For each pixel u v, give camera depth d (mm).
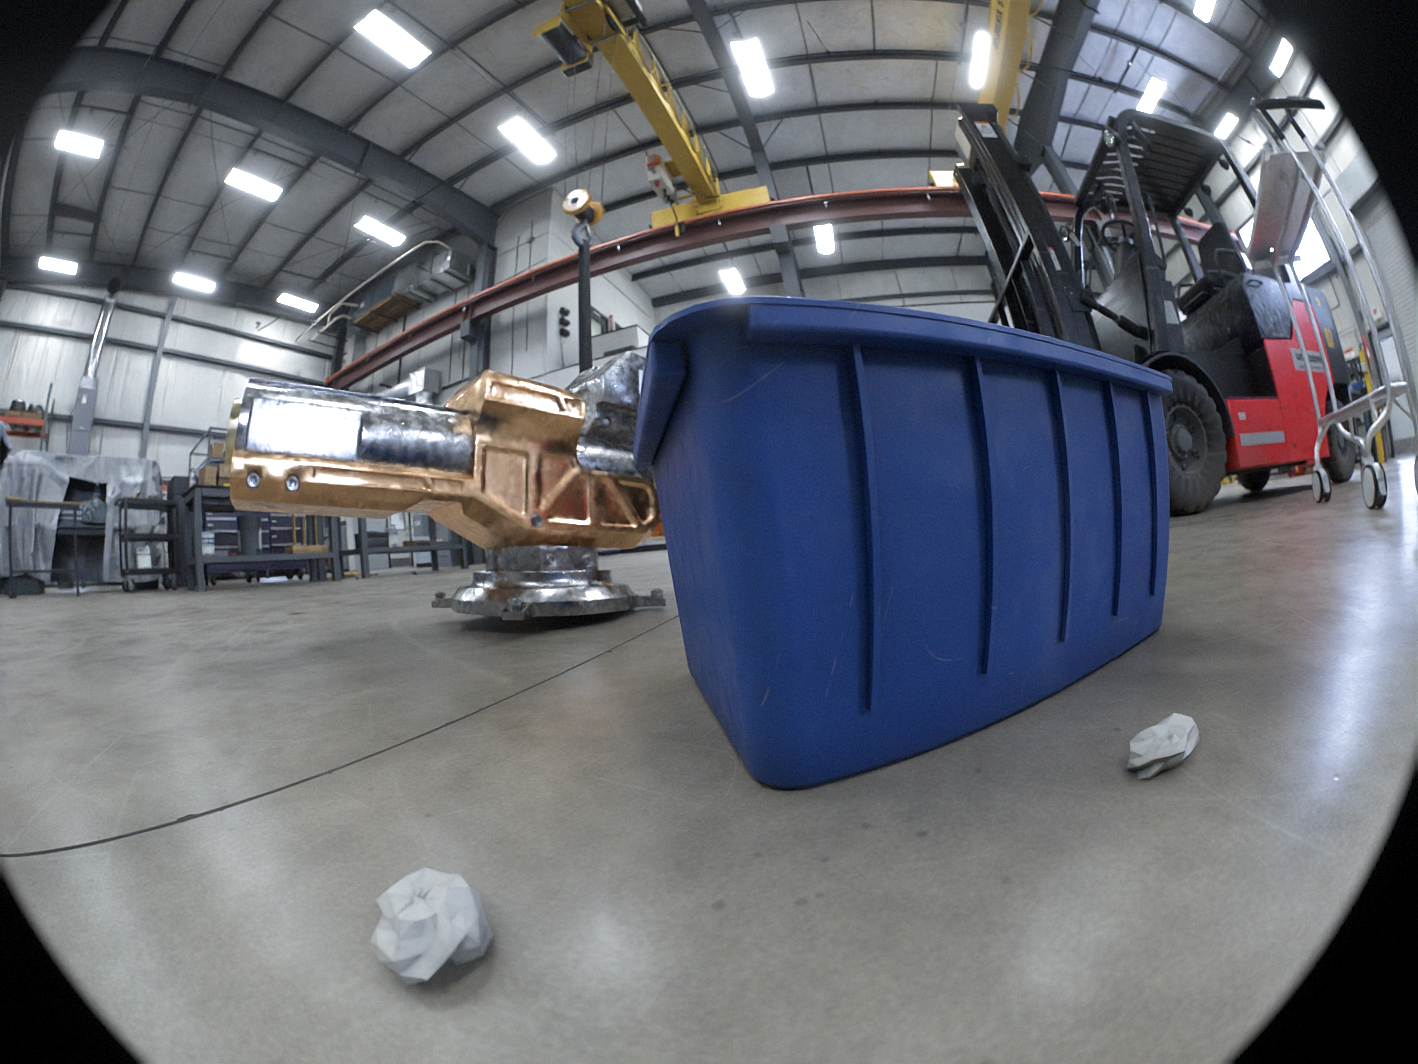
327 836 138
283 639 639
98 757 80
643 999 80
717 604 242
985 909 88
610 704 375
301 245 7022
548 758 267
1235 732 85
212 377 6950
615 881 143
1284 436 701
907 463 205
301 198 5672
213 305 6549
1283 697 71
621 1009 75
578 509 906
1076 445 225
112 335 3574
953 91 5203
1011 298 1877
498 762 257
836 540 201
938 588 209
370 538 4526
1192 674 160
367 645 635
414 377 8859
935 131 6540
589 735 307
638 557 4749
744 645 209
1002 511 215
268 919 67
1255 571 252
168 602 1246
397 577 3905
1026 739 191
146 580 2436
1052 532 221
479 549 8342
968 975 63
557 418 854
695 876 145
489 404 745
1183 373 1008
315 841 130
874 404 203
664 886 140
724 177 8607
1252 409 815
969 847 125
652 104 4366
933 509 208
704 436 211
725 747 272
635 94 4144
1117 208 1754
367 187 6456
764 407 196
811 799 195
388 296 8912
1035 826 119
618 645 617
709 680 317
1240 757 69
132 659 308
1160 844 67
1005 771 169
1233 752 76
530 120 6203
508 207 8999
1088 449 227
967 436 211
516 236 8844
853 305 184
